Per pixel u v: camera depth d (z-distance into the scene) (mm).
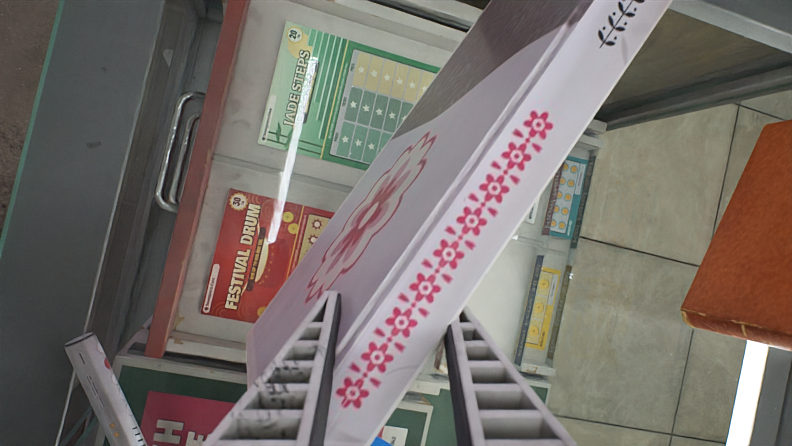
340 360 164
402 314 165
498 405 141
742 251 391
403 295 165
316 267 288
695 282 415
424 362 168
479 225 169
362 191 320
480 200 170
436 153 222
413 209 197
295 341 159
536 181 174
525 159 172
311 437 125
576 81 176
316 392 138
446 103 273
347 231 279
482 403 141
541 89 175
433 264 167
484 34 309
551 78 175
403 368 165
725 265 399
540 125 173
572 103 176
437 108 286
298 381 150
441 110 273
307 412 131
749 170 422
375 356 163
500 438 133
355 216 287
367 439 164
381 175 300
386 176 285
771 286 358
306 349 158
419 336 166
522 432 132
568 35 179
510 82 195
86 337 308
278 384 141
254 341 305
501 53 239
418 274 166
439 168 203
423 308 166
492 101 200
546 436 130
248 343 318
